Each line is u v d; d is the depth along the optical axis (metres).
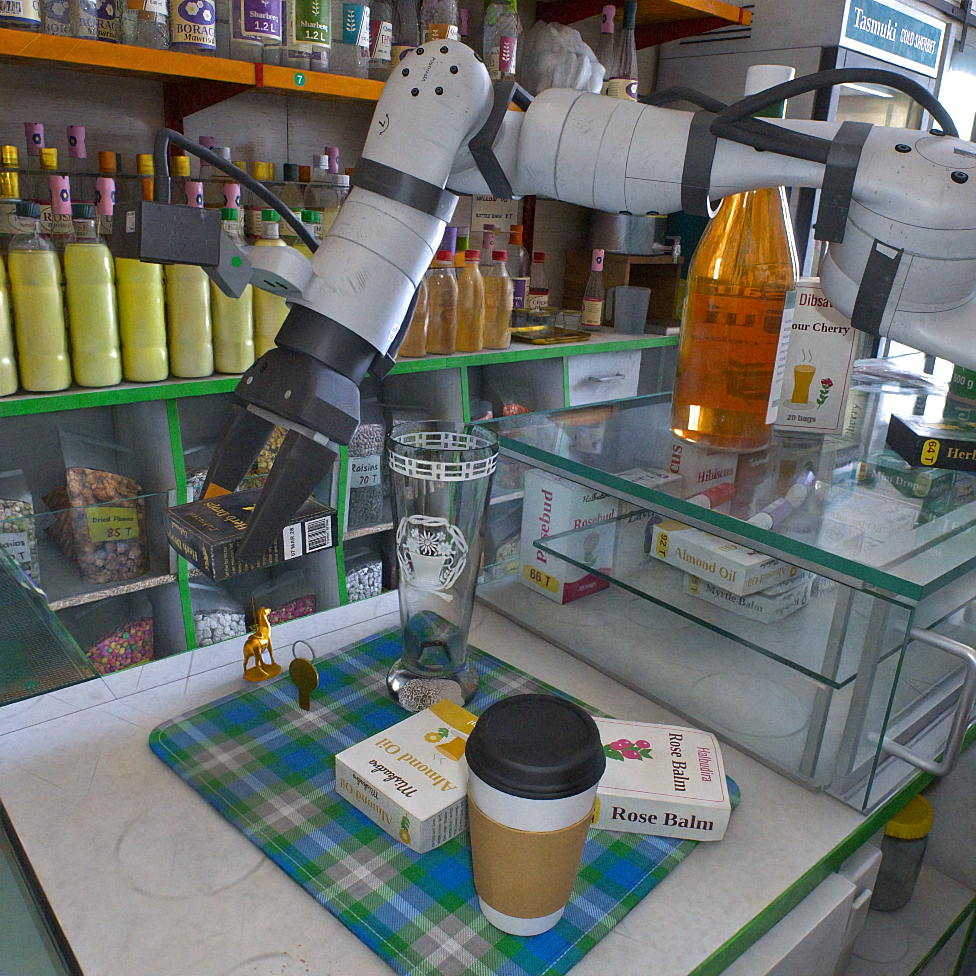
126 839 0.471
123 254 0.497
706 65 2.540
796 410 0.772
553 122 0.540
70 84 1.649
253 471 1.869
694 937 0.430
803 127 0.502
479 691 0.627
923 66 2.557
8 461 1.687
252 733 0.563
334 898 0.435
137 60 1.356
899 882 0.865
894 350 4.269
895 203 0.468
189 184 1.571
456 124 0.549
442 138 0.551
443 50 0.547
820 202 0.491
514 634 0.721
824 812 0.526
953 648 0.491
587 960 0.413
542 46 2.014
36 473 1.729
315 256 0.565
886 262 0.489
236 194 1.629
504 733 0.401
